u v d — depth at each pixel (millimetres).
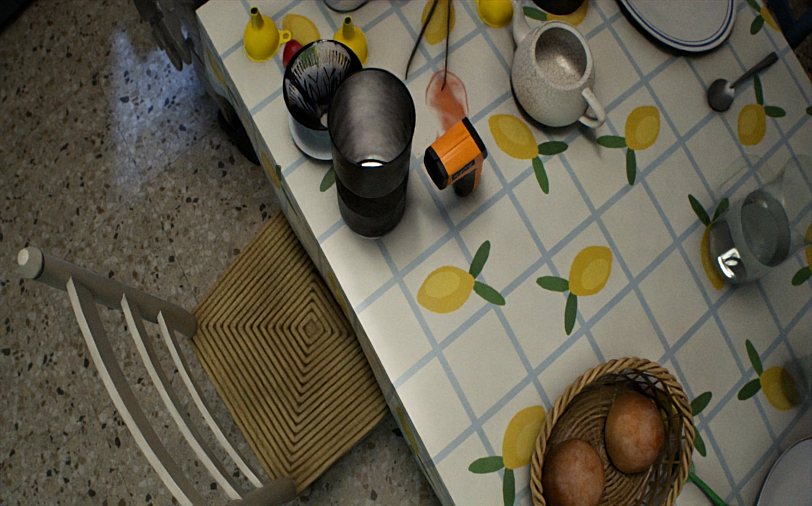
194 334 1112
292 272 1117
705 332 782
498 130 819
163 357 1563
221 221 1601
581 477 705
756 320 782
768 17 839
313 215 810
